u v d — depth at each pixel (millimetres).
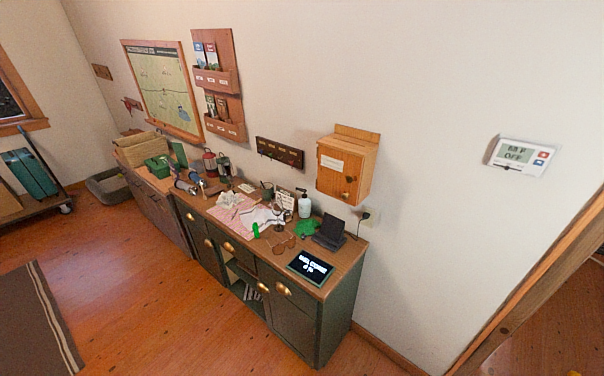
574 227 685
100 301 1944
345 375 1511
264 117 1338
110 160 3488
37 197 2673
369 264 1325
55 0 2584
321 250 1177
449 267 1016
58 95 2855
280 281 1158
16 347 1661
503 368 1532
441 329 1200
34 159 2559
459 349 1183
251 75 1257
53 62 2732
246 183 1695
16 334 1732
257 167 1602
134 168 2040
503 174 750
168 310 1875
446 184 873
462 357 1173
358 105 953
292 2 938
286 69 1098
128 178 2336
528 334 1700
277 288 1159
